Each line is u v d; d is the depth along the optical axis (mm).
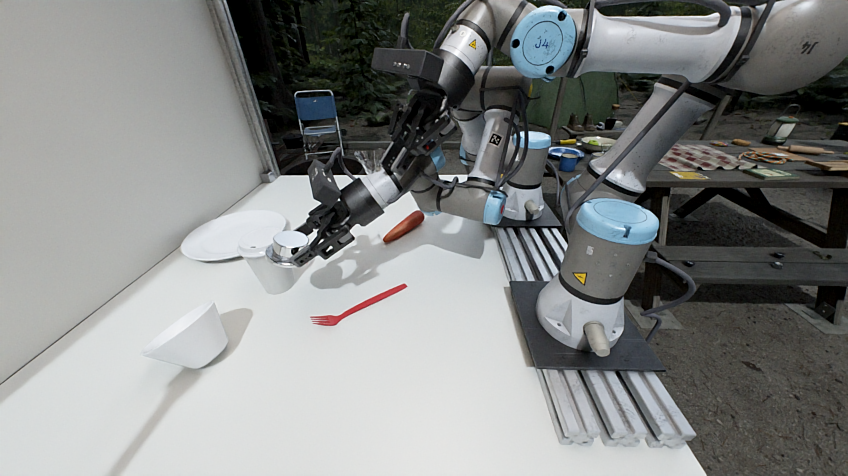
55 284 507
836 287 1560
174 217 739
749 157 1693
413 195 531
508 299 574
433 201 527
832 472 1034
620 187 417
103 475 345
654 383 387
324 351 482
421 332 511
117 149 605
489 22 374
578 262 386
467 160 754
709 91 338
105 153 583
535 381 432
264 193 1029
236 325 531
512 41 301
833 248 1574
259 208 930
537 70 295
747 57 250
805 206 2715
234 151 960
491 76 486
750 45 248
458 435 374
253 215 855
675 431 344
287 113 5813
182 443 371
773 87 260
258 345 494
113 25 597
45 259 494
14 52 457
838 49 235
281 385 434
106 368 463
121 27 612
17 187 461
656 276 1594
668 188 1542
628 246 339
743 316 1635
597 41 283
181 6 757
